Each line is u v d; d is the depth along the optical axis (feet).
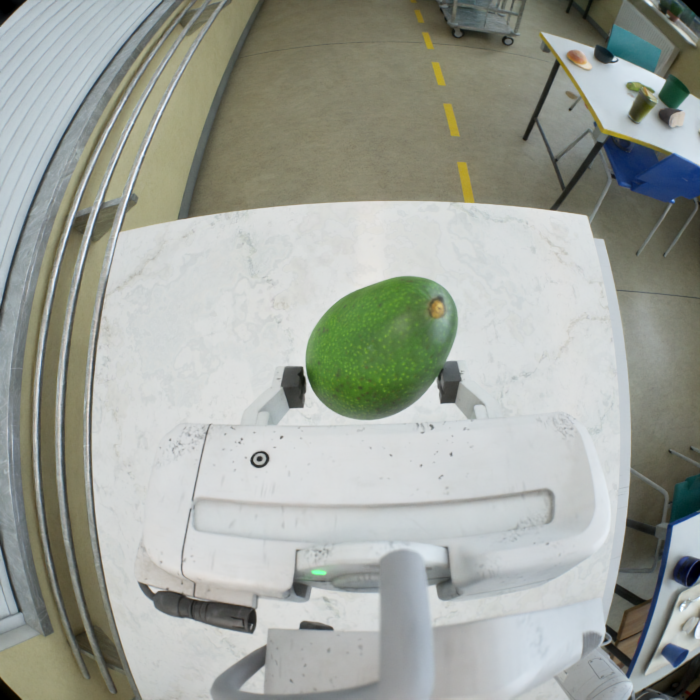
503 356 1.813
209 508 0.425
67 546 2.029
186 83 4.704
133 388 1.906
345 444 0.483
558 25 6.612
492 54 6.146
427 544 0.352
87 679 1.835
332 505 0.422
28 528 2.028
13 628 1.383
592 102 2.868
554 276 1.880
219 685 0.186
